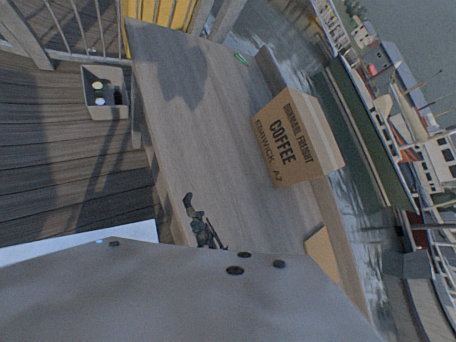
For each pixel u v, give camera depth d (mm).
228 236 380
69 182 821
